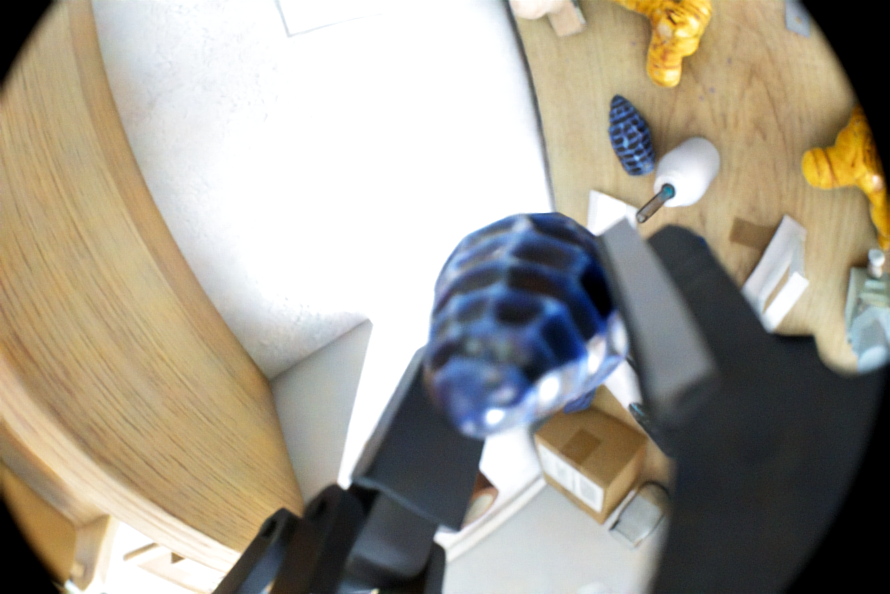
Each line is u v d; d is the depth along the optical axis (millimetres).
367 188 262
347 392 228
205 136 181
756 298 182
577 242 52
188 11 132
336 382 241
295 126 214
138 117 146
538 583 515
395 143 261
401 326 328
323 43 198
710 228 210
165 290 140
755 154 142
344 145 239
